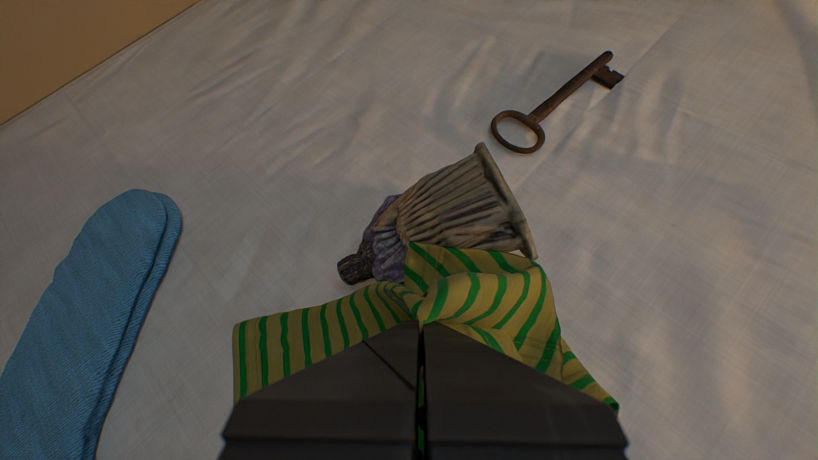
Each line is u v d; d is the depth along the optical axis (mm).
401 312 188
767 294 200
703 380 186
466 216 176
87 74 386
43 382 216
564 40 314
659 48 295
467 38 332
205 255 261
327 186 275
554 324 161
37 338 230
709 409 180
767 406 177
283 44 365
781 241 212
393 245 206
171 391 219
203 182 294
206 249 263
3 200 315
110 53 394
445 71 316
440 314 128
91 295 240
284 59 353
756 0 305
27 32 340
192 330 236
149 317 244
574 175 251
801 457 167
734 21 297
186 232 273
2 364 242
